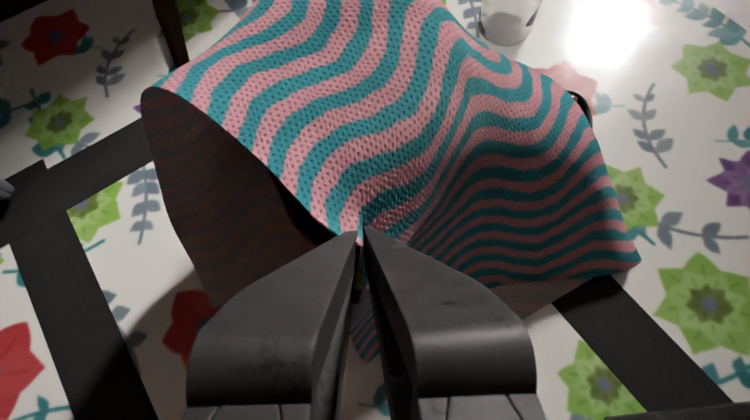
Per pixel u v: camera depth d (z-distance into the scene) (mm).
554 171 203
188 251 264
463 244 223
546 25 332
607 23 329
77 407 249
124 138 316
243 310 80
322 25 154
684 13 328
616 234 238
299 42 153
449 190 178
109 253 284
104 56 346
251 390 69
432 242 206
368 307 193
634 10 332
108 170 306
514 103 180
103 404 249
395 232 152
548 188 207
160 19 348
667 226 269
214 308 266
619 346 245
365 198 142
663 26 325
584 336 248
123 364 257
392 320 92
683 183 278
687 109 298
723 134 289
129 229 289
